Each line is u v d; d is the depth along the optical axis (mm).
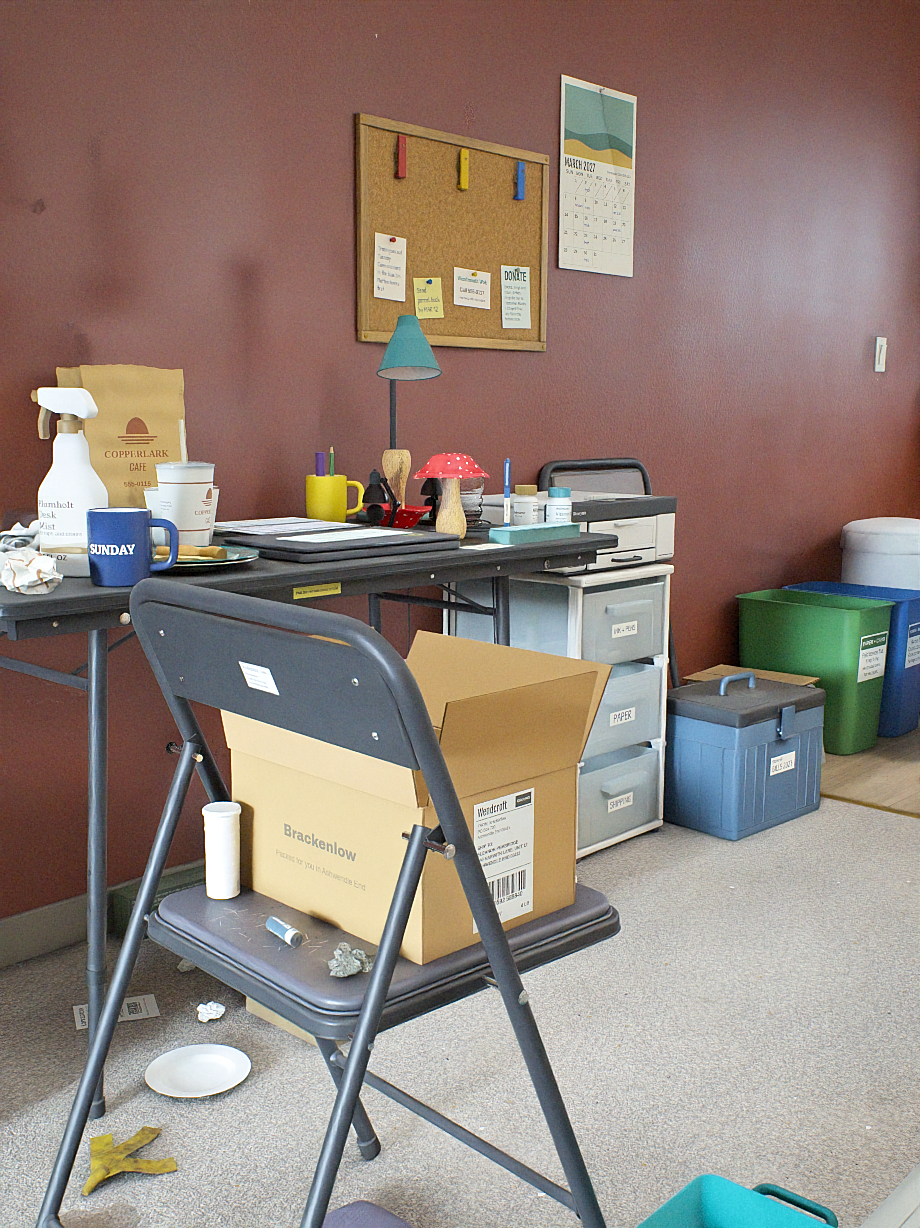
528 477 3144
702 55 3471
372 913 1242
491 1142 1723
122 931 2369
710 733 2934
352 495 2733
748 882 2671
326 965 1198
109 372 2126
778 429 3977
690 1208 1415
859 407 4343
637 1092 1850
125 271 2287
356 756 1217
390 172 2698
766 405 3910
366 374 2725
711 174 3564
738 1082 1880
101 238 2247
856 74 4075
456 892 1221
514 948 1260
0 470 2159
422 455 2872
